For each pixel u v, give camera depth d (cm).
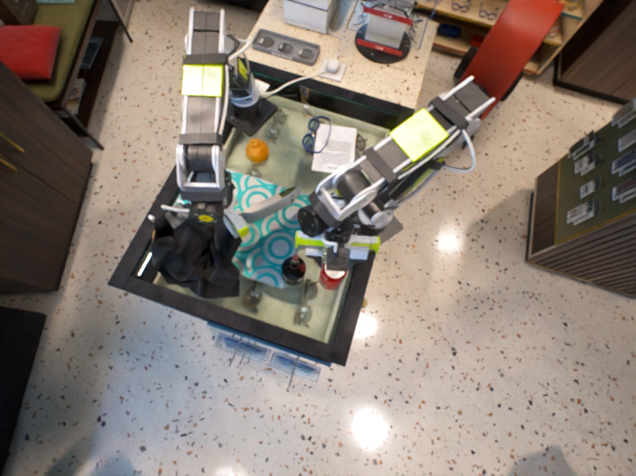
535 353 168.0
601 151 146.9
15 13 156.4
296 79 107.9
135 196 185.6
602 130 150.6
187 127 54.6
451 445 151.0
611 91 220.1
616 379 165.8
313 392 155.4
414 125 55.2
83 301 163.8
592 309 178.1
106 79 213.7
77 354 155.1
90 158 180.6
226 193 59.2
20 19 159.2
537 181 191.9
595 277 168.1
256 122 99.6
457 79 232.3
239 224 67.7
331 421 151.5
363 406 154.5
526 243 189.7
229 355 159.0
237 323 80.0
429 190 198.6
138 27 231.7
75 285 166.3
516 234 191.5
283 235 88.8
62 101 159.0
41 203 146.8
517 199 200.1
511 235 191.1
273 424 149.7
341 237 64.2
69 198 164.7
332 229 60.6
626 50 195.9
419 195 196.9
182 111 54.7
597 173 145.0
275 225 89.6
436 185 200.1
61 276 166.7
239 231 67.1
